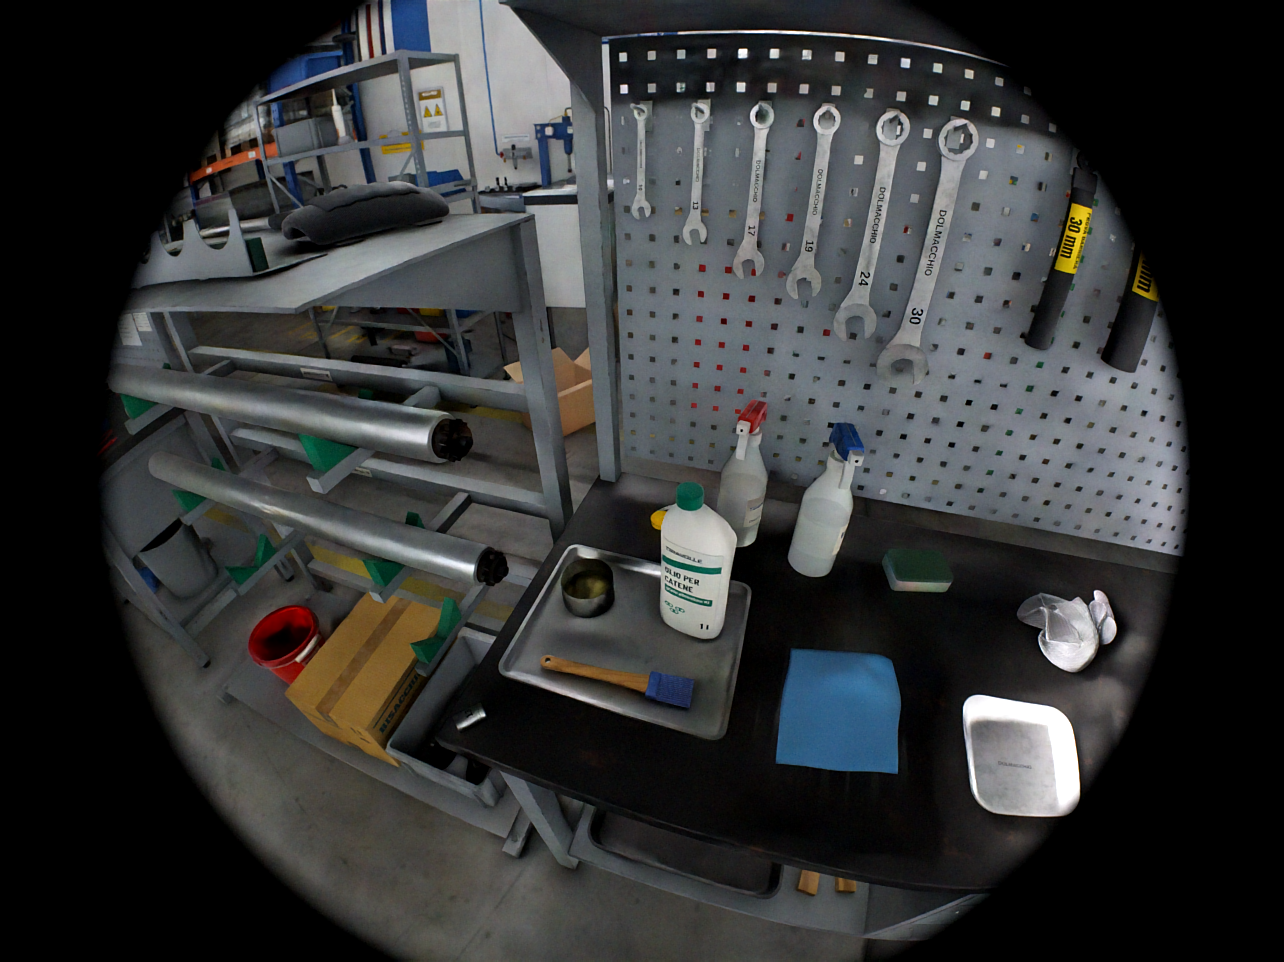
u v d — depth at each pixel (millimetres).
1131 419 594
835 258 617
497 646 667
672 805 502
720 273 677
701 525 552
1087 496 685
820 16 402
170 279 517
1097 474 659
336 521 907
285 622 1474
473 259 630
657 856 981
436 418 664
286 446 1268
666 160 608
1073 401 614
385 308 3034
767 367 739
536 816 812
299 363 1039
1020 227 520
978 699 548
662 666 639
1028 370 614
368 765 1263
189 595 1524
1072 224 460
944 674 614
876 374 692
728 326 719
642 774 530
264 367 1083
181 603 1506
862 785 509
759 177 563
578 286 3008
